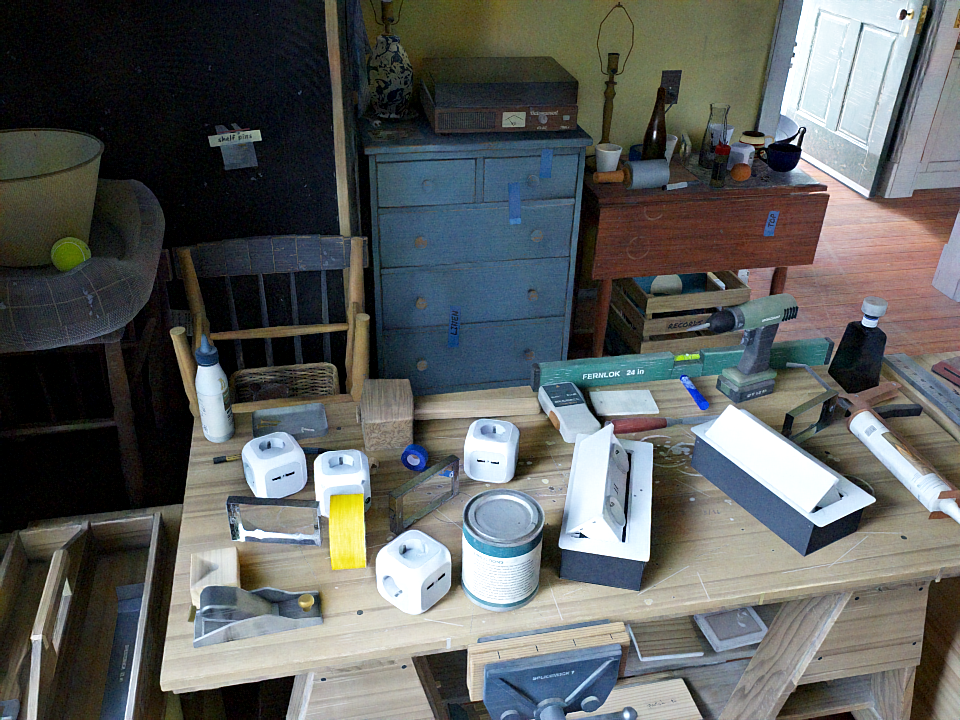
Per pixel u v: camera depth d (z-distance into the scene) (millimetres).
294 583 1180
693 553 1251
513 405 1493
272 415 1511
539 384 1596
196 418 1504
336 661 1085
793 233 2832
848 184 4967
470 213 2565
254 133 2001
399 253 2584
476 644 1100
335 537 1142
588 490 1218
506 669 1074
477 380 2880
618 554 1146
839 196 4862
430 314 2713
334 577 1192
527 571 1125
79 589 1294
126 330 2188
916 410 1542
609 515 1175
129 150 1965
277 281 2204
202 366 1385
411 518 1296
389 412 1431
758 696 1494
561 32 2838
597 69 2927
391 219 2523
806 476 1251
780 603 1854
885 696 1593
